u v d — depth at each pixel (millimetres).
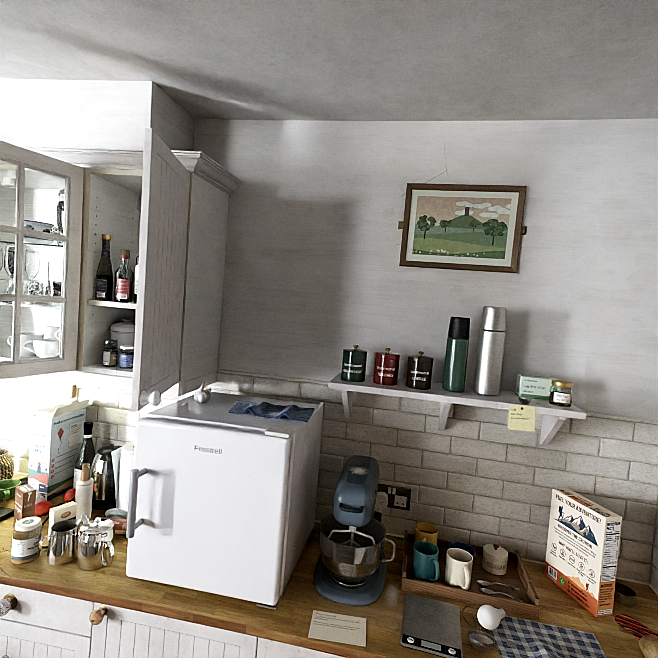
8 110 1640
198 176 1566
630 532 1595
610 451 1594
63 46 1368
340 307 1756
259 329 1823
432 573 1454
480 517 1687
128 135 1559
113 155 1528
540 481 1641
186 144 1777
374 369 1580
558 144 1586
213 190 1684
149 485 1319
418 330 1704
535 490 1646
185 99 1653
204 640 1276
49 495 1824
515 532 1667
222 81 1487
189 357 1617
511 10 1038
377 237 1716
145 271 1150
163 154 1227
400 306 1712
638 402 1577
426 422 1709
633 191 1549
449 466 1699
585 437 1606
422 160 1673
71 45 1357
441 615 1303
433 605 1342
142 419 1323
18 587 1382
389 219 1705
